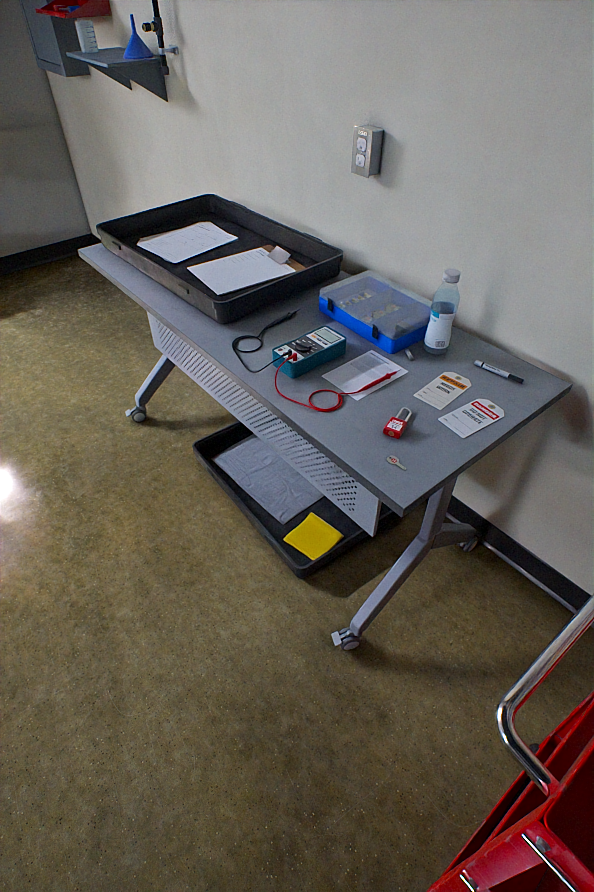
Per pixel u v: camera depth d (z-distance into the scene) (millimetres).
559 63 1010
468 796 1269
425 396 1200
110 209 3100
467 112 1189
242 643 1549
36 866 1180
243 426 2183
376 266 1622
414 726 1382
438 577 1707
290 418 1149
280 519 1856
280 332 1408
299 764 1320
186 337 1399
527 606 1630
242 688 1455
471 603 1639
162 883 1156
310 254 1704
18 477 2046
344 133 1488
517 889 773
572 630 685
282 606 1635
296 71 1524
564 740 873
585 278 1150
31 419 2299
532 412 1158
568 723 1145
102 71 2186
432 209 1373
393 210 1474
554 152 1086
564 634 682
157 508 1926
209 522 1877
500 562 1747
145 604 1644
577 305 1190
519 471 1544
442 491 1275
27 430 2246
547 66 1028
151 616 1614
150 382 2189
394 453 1067
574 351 1244
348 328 1420
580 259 1140
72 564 1753
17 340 2766
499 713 616
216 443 2141
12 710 1419
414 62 1234
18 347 2717
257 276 1606
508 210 1216
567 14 967
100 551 1790
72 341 2756
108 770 1314
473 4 1081
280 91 1608
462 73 1159
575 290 1178
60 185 3275
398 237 1503
